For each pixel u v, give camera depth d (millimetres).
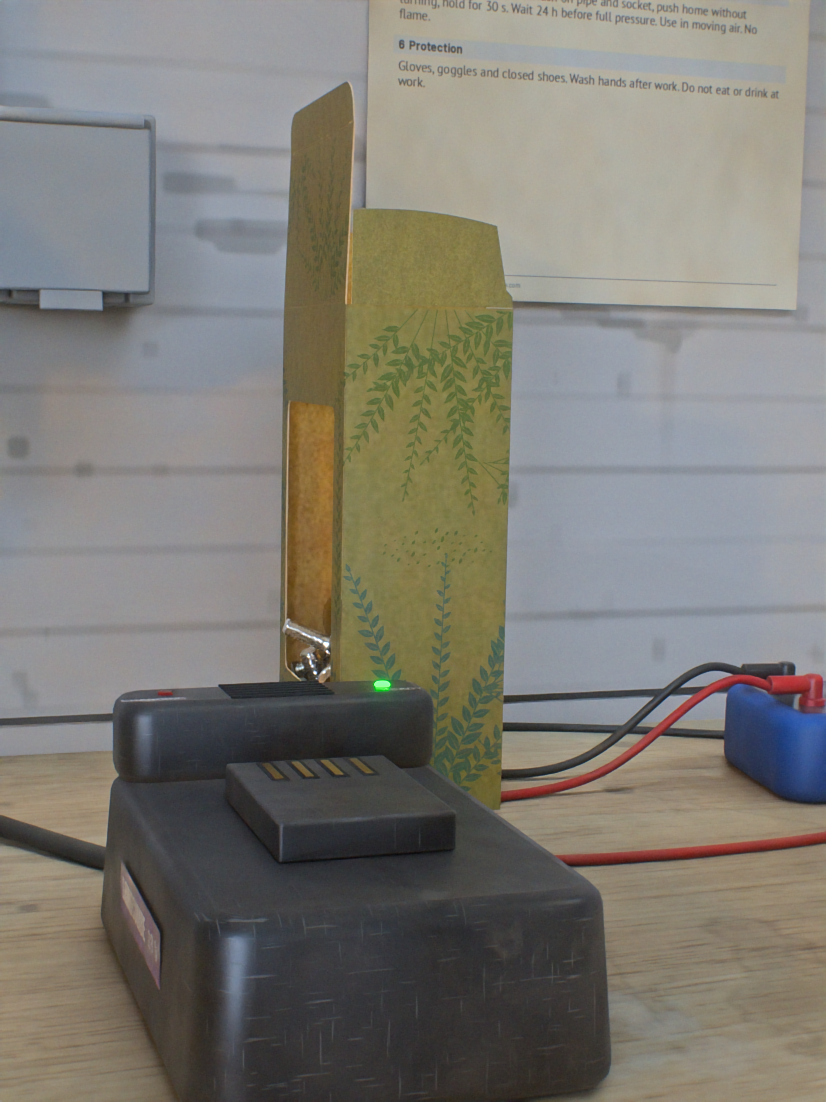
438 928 366
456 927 367
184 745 467
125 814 450
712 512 793
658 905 521
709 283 776
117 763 471
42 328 689
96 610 709
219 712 469
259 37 703
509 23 733
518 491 762
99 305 644
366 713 482
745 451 795
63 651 707
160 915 396
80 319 693
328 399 615
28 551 698
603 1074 383
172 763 466
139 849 427
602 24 746
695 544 792
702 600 797
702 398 785
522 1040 374
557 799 645
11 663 701
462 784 623
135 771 465
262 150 709
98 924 494
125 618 713
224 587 725
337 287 603
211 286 709
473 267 602
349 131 591
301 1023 358
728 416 790
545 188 747
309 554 706
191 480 715
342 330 596
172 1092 382
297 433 699
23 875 538
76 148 634
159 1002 392
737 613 803
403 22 719
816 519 811
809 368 800
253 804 418
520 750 725
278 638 735
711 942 489
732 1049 413
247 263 712
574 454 768
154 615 717
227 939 354
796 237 788
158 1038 391
